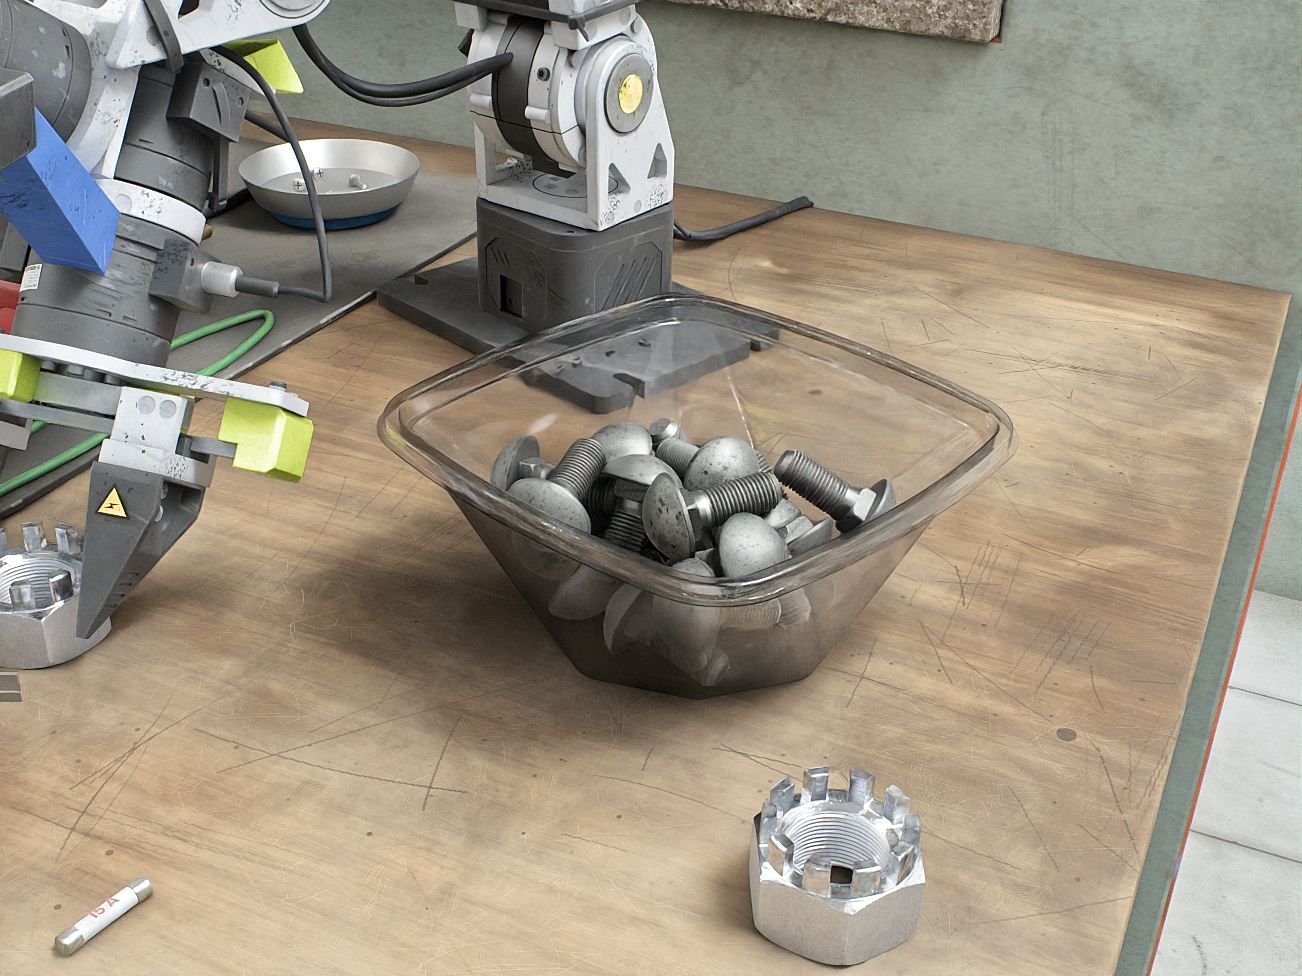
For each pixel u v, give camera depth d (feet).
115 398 1.733
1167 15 2.771
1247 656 6.981
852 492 1.819
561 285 2.449
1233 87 2.777
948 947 1.418
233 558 1.964
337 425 2.294
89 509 1.690
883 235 3.086
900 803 1.435
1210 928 5.487
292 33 3.594
